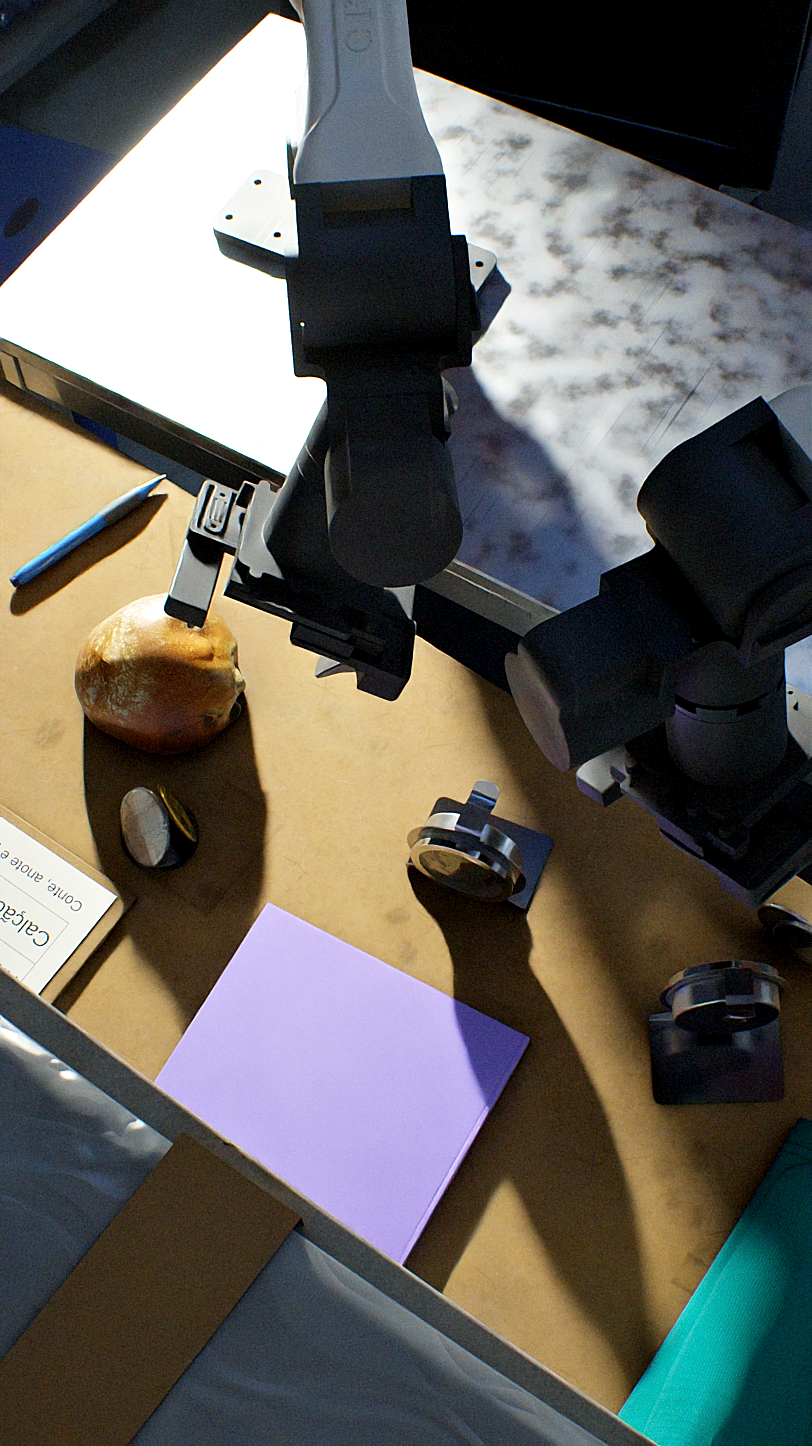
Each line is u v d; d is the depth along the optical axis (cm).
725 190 223.6
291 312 75.8
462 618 178.0
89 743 107.9
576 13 229.5
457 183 127.0
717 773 81.1
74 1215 46.1
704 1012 94.2
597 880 103.5
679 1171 95.3
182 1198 46.2
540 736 77.3
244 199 125.0
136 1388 43.8
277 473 114.9
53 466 117.7
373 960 100.2
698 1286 91.6
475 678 109.8
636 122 218.3
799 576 68.0
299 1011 98.8
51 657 110.7
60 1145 47.0
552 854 104.3
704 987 93.4
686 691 77.8
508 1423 43.5
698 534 69.0
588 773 86.8
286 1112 96.1
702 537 68.9
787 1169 92.8
